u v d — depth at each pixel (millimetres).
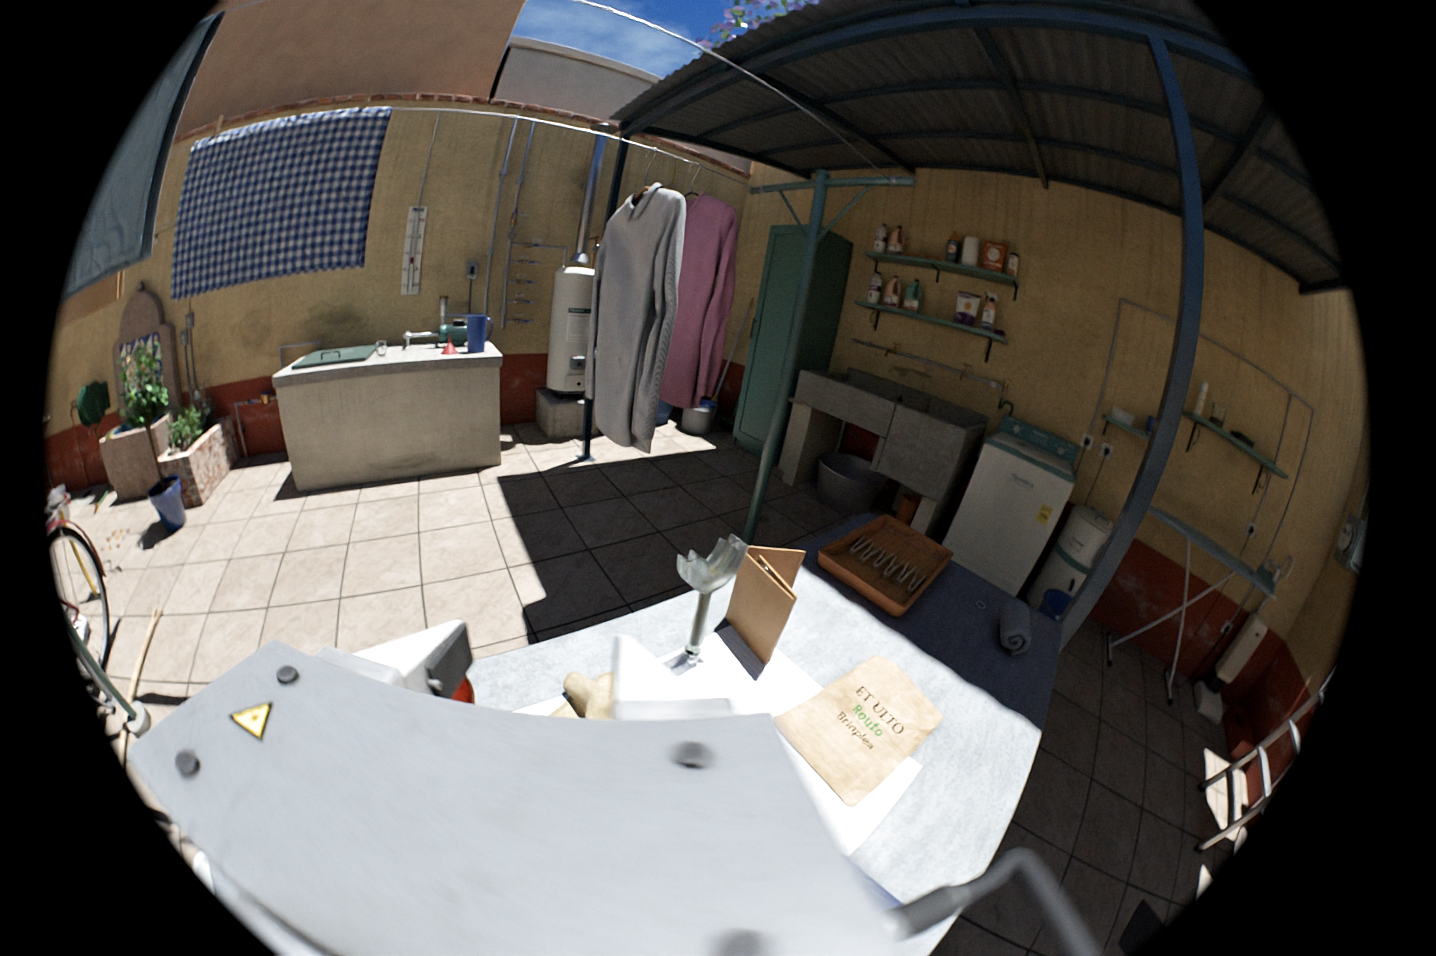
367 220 517
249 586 763
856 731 315
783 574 459
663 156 2832
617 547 1818
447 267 2219
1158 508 1154
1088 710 872
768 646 395
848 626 479
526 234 2491
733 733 59
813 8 672
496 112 1843
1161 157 445
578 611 1378
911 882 145
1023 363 1864
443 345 2234
